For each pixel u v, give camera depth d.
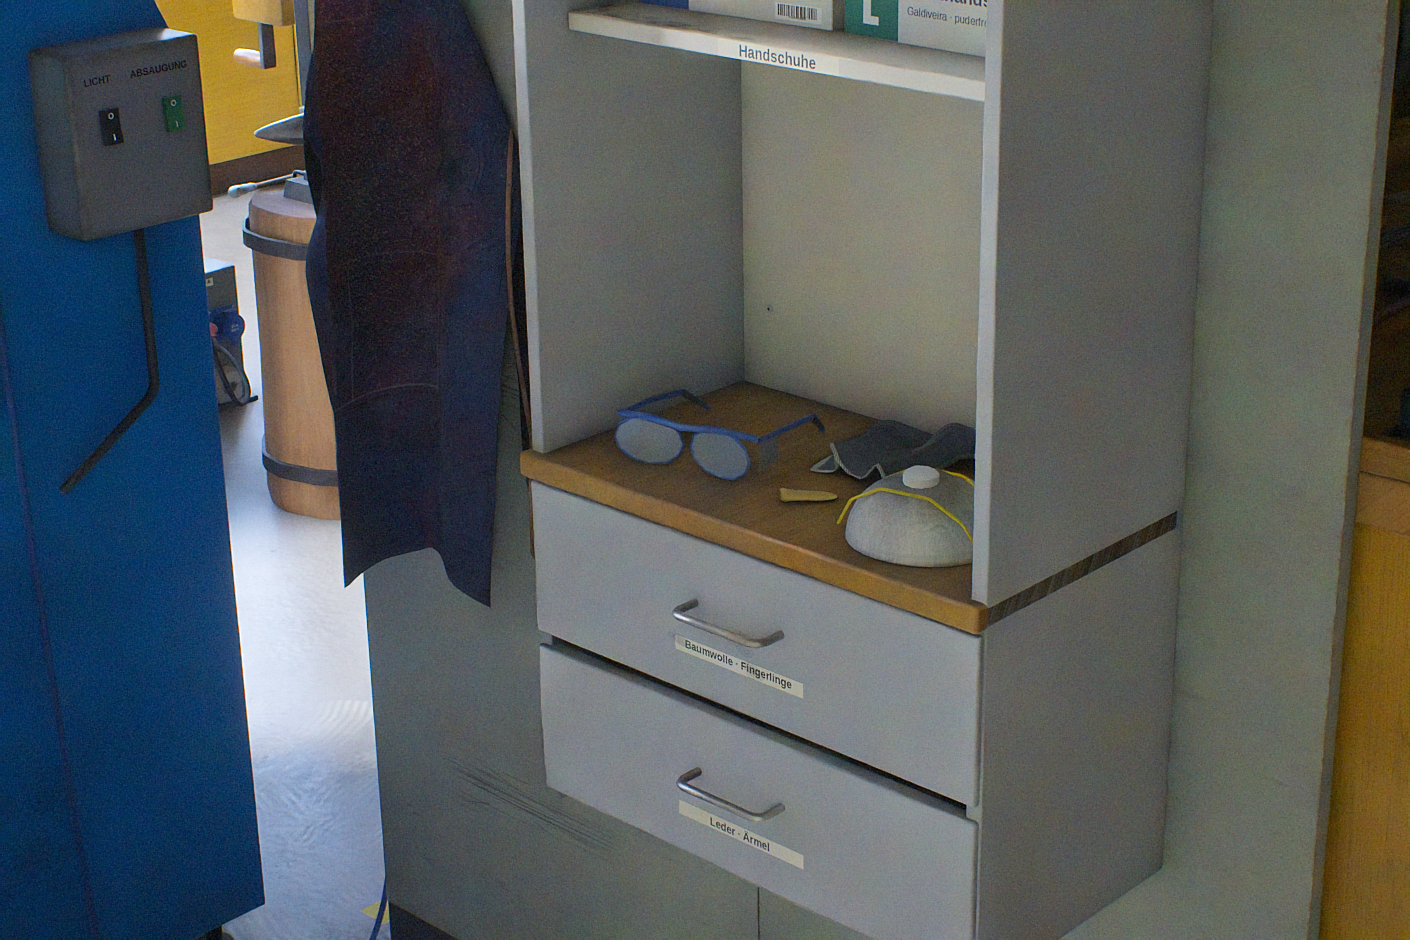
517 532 2.726
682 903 2.707
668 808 2.220
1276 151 1.920
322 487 4.468
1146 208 1.919
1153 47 1.871
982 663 1.907
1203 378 2.028
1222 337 2.003
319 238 2.768
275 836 3.406
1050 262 1.838
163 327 2.791
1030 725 1.978
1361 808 2.077
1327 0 1.852
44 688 2.790
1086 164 1.842
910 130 2.161
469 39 2.508
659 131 2.221
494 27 2.517
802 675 2.046
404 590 2.909
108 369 2.750
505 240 2.531
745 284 2.357
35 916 2.859
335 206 2.559
